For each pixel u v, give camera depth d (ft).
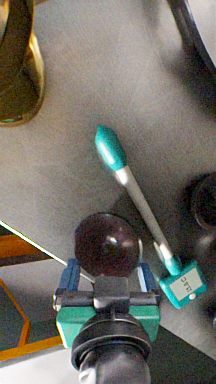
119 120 0.600
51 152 0.582
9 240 2.427
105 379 0.340
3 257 2.494
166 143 0.683
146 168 0.703
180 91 0.617
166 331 5.768
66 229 0.714
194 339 1.476
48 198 0.642
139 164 0.687
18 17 0.233
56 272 2.555
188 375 7.990
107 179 0.675
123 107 0.587
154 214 0.810
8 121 0.502
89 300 0.501
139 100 0.592
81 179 0.647
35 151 0.567
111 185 0.690
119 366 0.371
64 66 0.500
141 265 0.728
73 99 0.538
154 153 0.686
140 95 0.586
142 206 0.720
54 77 0.503
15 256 2.519
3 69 0.249
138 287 0.992
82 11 0.463
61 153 0.592
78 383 1.120
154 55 0.550
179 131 0.677
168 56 0.562
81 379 0.390
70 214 0.692
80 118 0.565
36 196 0.627
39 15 0.444
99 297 0.435
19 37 0.241
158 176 0.733
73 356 0.409
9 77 0.254
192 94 0.633
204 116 0.681
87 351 0.425
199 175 0.790
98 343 0.401
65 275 0.592
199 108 0.662
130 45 0.523
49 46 0.473
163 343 6.052
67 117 0.553
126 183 0.661
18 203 0.619
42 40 0.465
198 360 7.586
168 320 1.231
